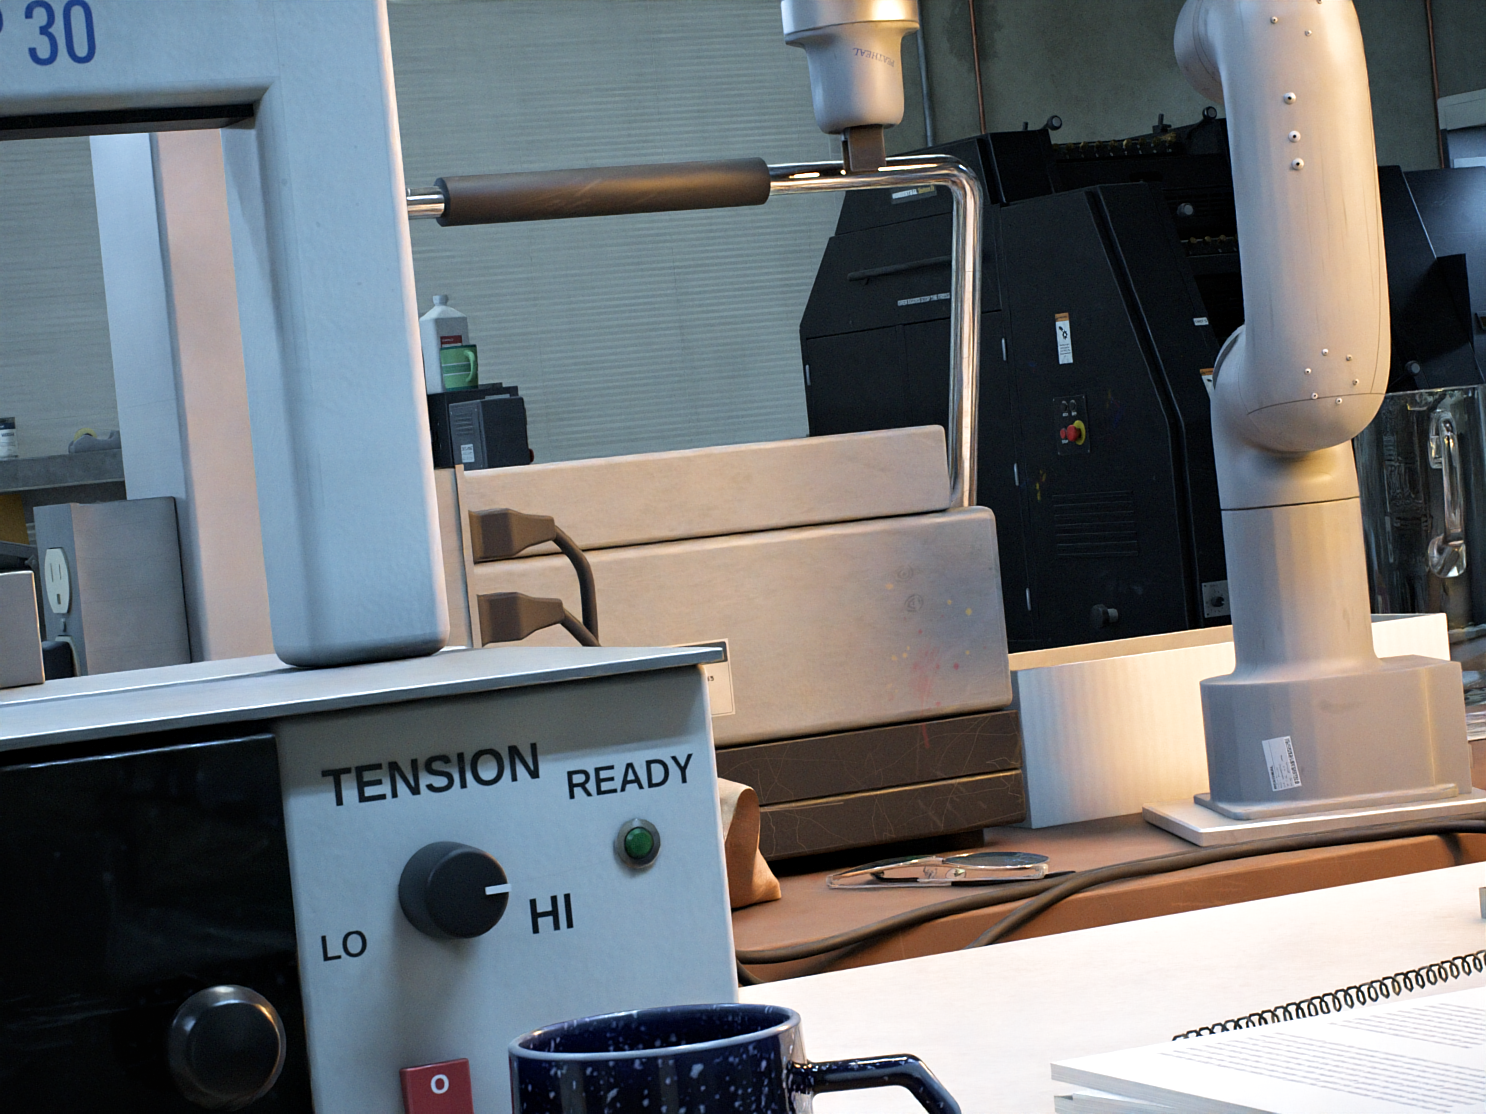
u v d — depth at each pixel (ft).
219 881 3.806
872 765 7.378
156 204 5.596
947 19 42.458
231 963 3.799
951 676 7.458
